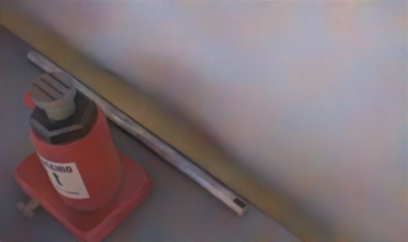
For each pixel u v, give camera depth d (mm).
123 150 563
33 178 521
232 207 504
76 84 610
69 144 424
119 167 497
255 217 506
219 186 515
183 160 536
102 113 448
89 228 484
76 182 456
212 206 516
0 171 555
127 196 502
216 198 521
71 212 495
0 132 588
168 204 520
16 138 581
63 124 419
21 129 589
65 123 419
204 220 507
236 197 506
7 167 558
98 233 486
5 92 625
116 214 494
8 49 670
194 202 520
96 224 486
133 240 498
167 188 531
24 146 574
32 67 648
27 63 653
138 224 508
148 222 509
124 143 569
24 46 672
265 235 494
